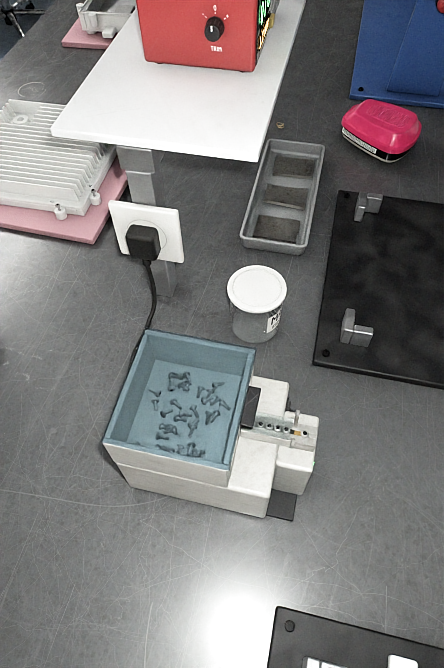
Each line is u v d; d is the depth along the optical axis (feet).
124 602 1.577
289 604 1.562
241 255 2.415
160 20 1.686
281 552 1.649
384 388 1.986
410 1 3.847
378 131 2.689
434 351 2.033
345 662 1.441
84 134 1.617
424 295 2.199
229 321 2.192
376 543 1.658
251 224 2.517
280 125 2.974
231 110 1.663
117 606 1.571
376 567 1.616
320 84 3.266
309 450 1.538
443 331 2.087
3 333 2.185
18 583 1.615
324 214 2.564
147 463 1.464
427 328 2.098
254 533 1.685
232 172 2.775
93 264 2.405
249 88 1.737
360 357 2.025
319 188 2.680
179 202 2.644
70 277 2.361
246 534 1.684
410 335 2.080
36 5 10.332
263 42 1.817
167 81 1.777
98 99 1.721
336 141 2.913
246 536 1.680
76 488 1.787
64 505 1.754
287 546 1.659
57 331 2.184
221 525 1.703
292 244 2.337
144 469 1.534
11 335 2.178
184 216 2.582
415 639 1.501
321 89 3.232
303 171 2.719
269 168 2.767
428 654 1.447
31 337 2.169
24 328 2.198
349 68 3.371
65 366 2.081
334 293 2.217
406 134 2.667
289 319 2.190
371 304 2.177
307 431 1.522
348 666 1.435
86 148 2.663
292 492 1.725
